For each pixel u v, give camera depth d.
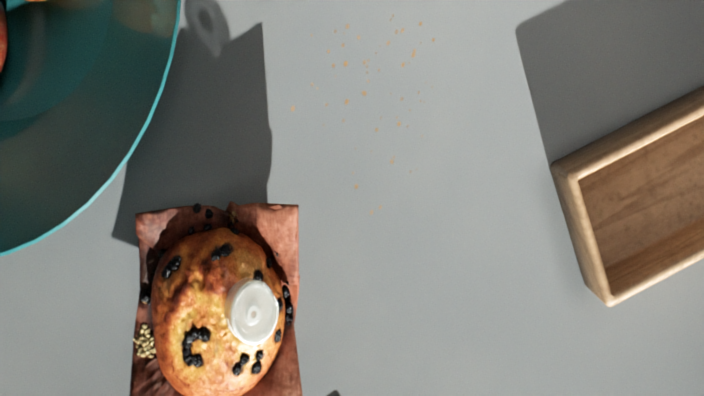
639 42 0.526
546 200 0.518
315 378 0.506
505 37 0.521
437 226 0.514
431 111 0.516
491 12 0.521
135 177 0.504
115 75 0.476
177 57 0.508
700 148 0.519
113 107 0.463
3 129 0.490
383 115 0.514
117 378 0.499
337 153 0.512
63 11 0.499
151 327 0.467
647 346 0.519
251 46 0.511
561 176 0.490
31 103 0.496
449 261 0.513
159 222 0.455
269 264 0.459
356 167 0.512
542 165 0.519
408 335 0.510
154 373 0.460
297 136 0.510
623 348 0.518
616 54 0.525
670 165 0.518
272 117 0.510
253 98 0.510
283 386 0.458
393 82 0.515
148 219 0.453
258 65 0.511
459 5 0.520
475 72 0.519
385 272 0.511
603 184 0.515
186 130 0.506
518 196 0.517
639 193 0.516
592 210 0.514
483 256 0.515
